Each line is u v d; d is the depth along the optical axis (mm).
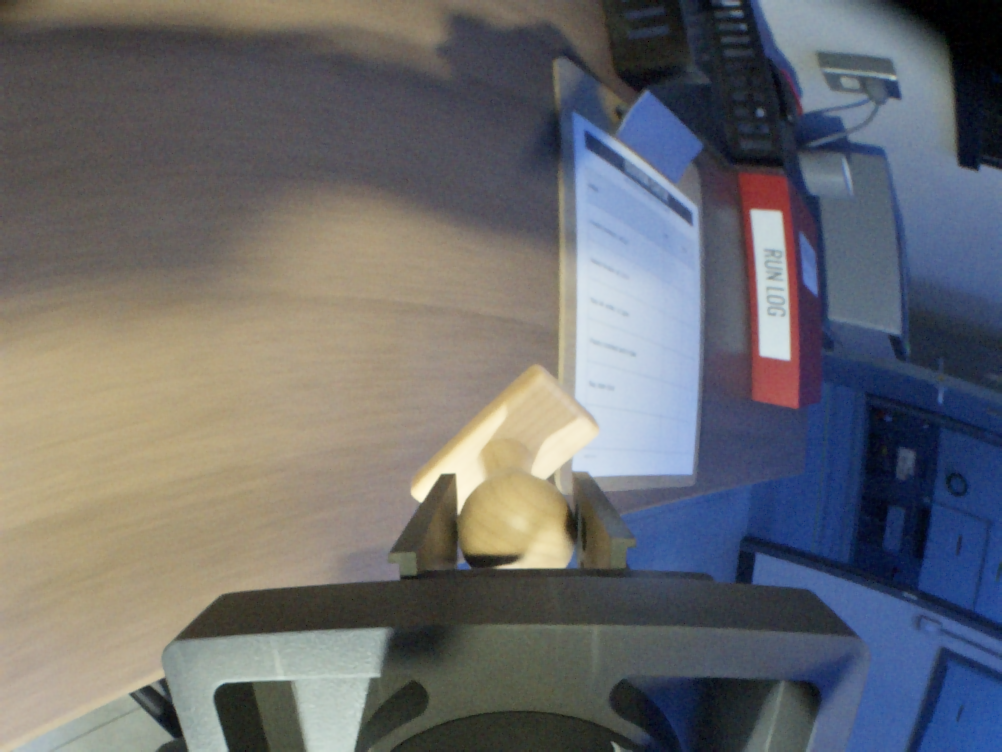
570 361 297
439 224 202
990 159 263
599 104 213
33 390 131
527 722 78
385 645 78
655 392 375
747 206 386
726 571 2916
